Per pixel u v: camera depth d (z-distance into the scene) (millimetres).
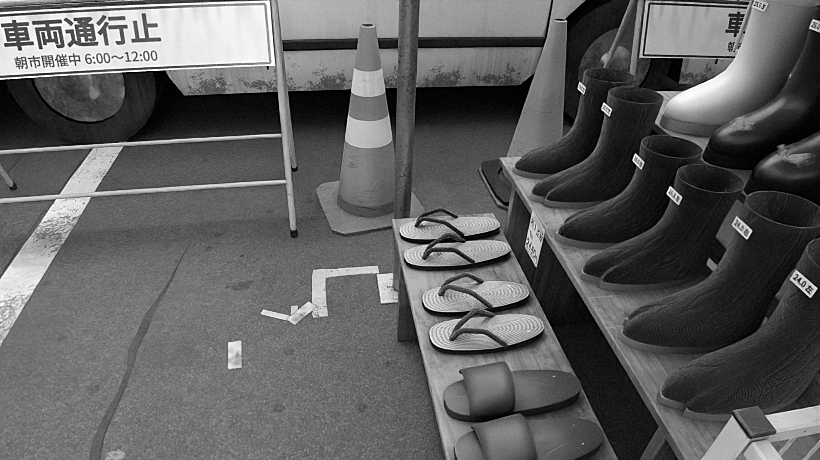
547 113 1955
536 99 1950
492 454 773
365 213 1960
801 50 974
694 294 786
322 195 2087
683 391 692
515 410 874
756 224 687
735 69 1016
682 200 843
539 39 2400
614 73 1166
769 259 700
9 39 1516
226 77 2310
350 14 2224
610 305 877
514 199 1255
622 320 848
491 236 1318
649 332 780
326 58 2323
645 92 1069
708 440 667
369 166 1873
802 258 623
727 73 1029
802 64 874
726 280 751
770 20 940
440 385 940
